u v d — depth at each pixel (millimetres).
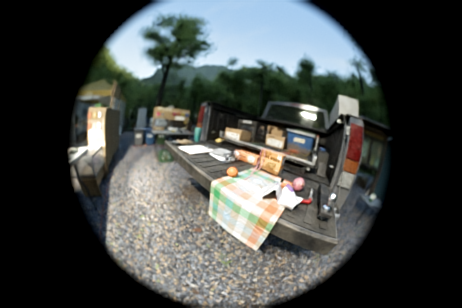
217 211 498
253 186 523
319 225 228
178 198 1364
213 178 557
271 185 443
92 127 666
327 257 361
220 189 477
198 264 498
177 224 913
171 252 532
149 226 704
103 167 877
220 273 443
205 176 563
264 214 332
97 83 1388
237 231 409
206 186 559
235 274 444
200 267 471
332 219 235
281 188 407
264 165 788
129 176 1358
